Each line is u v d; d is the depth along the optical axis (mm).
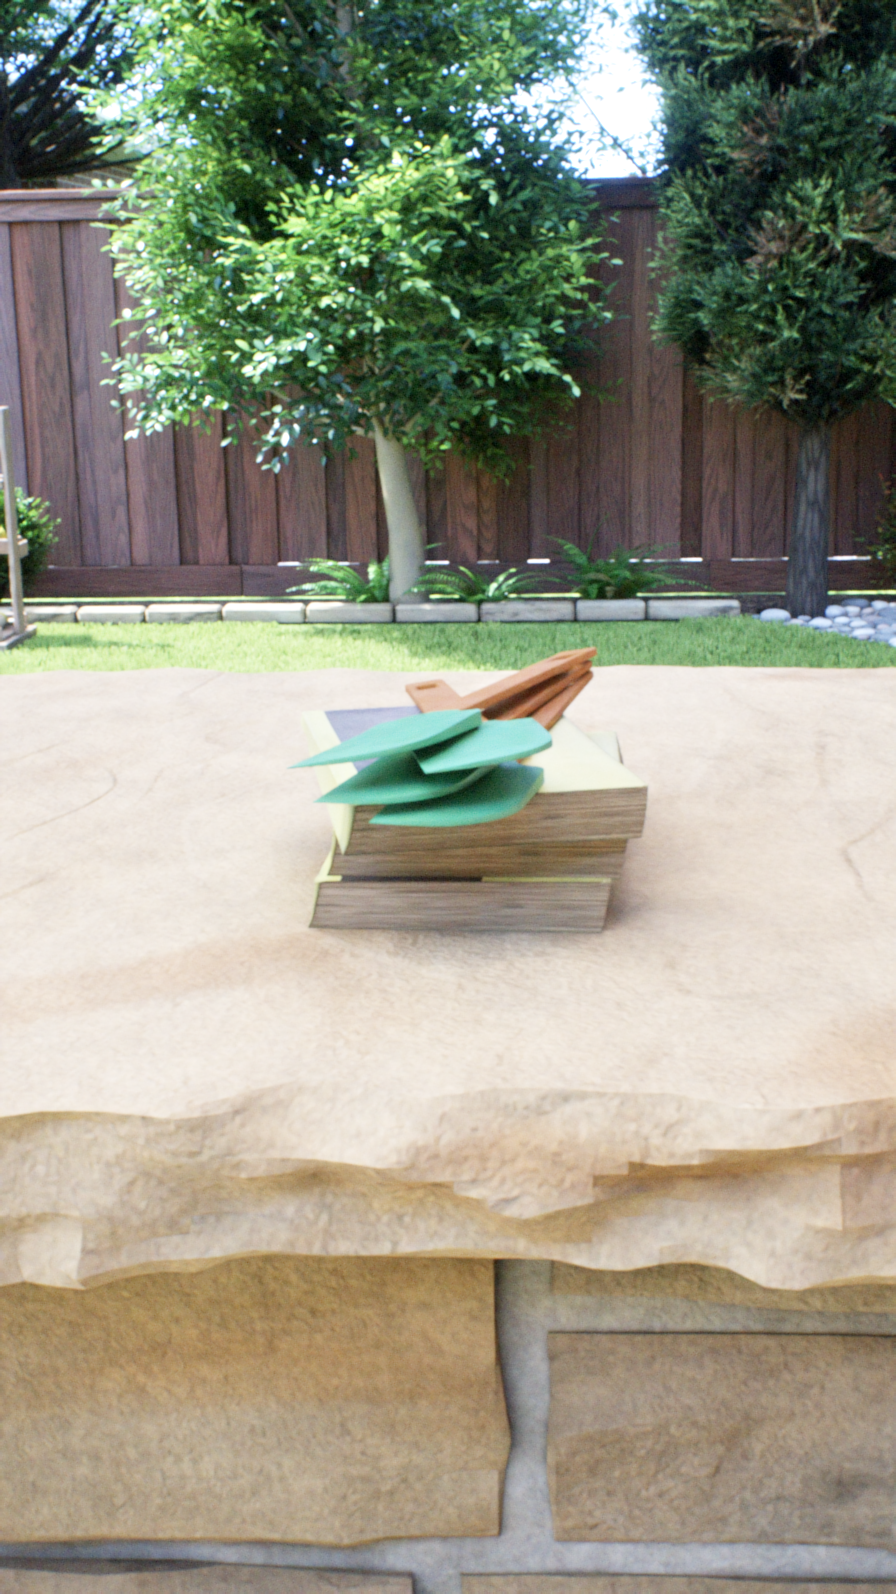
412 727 677
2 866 786
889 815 836
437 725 670
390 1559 657
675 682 1134
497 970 652
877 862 767
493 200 6963
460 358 7098
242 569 8894
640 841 804
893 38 6992
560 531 8753
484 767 670
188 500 8856
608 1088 553
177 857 794
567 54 7502
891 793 872
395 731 675
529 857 694
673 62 7532
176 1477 643
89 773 941
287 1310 624
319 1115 556
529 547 8801
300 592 8901
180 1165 552
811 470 7868
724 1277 618
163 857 795
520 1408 639
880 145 6945
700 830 818
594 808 680
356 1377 629
